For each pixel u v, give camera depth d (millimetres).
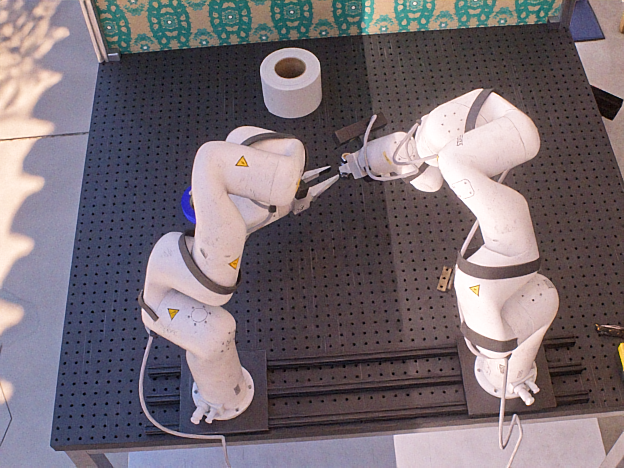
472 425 1751
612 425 2542
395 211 2007
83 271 1954
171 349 1823
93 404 1756
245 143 1479
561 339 1768
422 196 2029
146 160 2142
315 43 2361
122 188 2092
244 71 2314
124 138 2190
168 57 2361
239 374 1639
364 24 2343
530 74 2250
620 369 1721
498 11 2325
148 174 2114
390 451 2295
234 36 2353
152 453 2326
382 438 2318
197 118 2217
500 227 1370
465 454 2278
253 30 2340
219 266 1406
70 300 1909
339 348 1804
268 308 1871
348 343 1810
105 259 1970
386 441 2313
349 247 1954
